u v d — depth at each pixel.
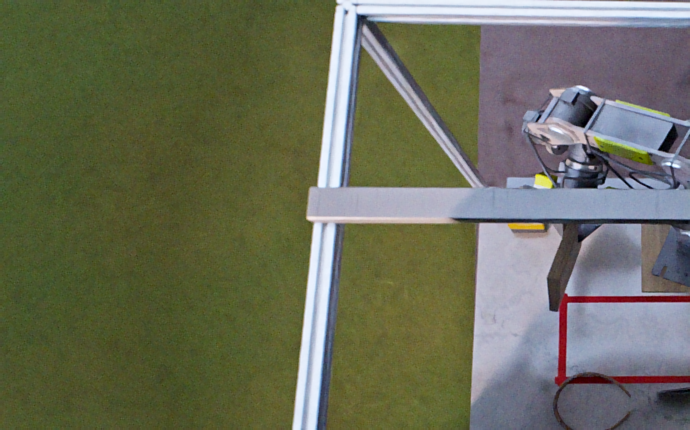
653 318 1.239
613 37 2.218
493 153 2.114
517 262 1.251
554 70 2.183
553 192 0.598
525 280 1.244
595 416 1.197
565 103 0.871
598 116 0.866
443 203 0.592
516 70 2.178
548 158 2.118
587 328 1.230
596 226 1.027
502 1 0.654
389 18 0.659
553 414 1.195
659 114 0.845
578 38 2.212
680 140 2.151
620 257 1.261
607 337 1.228
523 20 0.665
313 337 0.582
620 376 1.214
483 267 1.246
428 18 0.660
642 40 2.220
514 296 1.237
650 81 2.190
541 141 0.951
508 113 2.145
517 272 1.247
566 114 0.866
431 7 0.654
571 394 1.204
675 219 0.598
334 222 0.598
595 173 0.984
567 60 2.193
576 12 0.655
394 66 0.755
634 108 0.856
